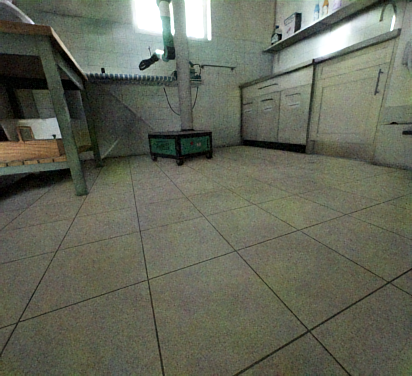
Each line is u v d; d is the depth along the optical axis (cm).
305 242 58.2
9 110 156.7
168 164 187.3
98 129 236.5
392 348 30.6
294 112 211.9
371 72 144.6
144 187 118.7
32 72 139.7
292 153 218.2
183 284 44.8
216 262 51.5
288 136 224.9
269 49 284.4
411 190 94.8
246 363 29.6
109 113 236.7
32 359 31.3
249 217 75.1
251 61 292.1
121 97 237.3
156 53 199.4
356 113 158.7
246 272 47.5
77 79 146.5
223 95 288.5
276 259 51.6
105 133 240.5
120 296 42.4
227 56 275.8
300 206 82.7
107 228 71.7
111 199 101.0
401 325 33.9
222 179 128.3
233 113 302.6
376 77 142.3
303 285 43.1
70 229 72.1
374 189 98.3
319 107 186.6
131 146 256.3
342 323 34.7
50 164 100.9
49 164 100.8
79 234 68.4
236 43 276.1
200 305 39.4
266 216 75.3
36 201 103.0
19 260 55.9
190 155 181.6
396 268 46.7
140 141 259.1
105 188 120.3
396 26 169.8
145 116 253.6
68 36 204.0
